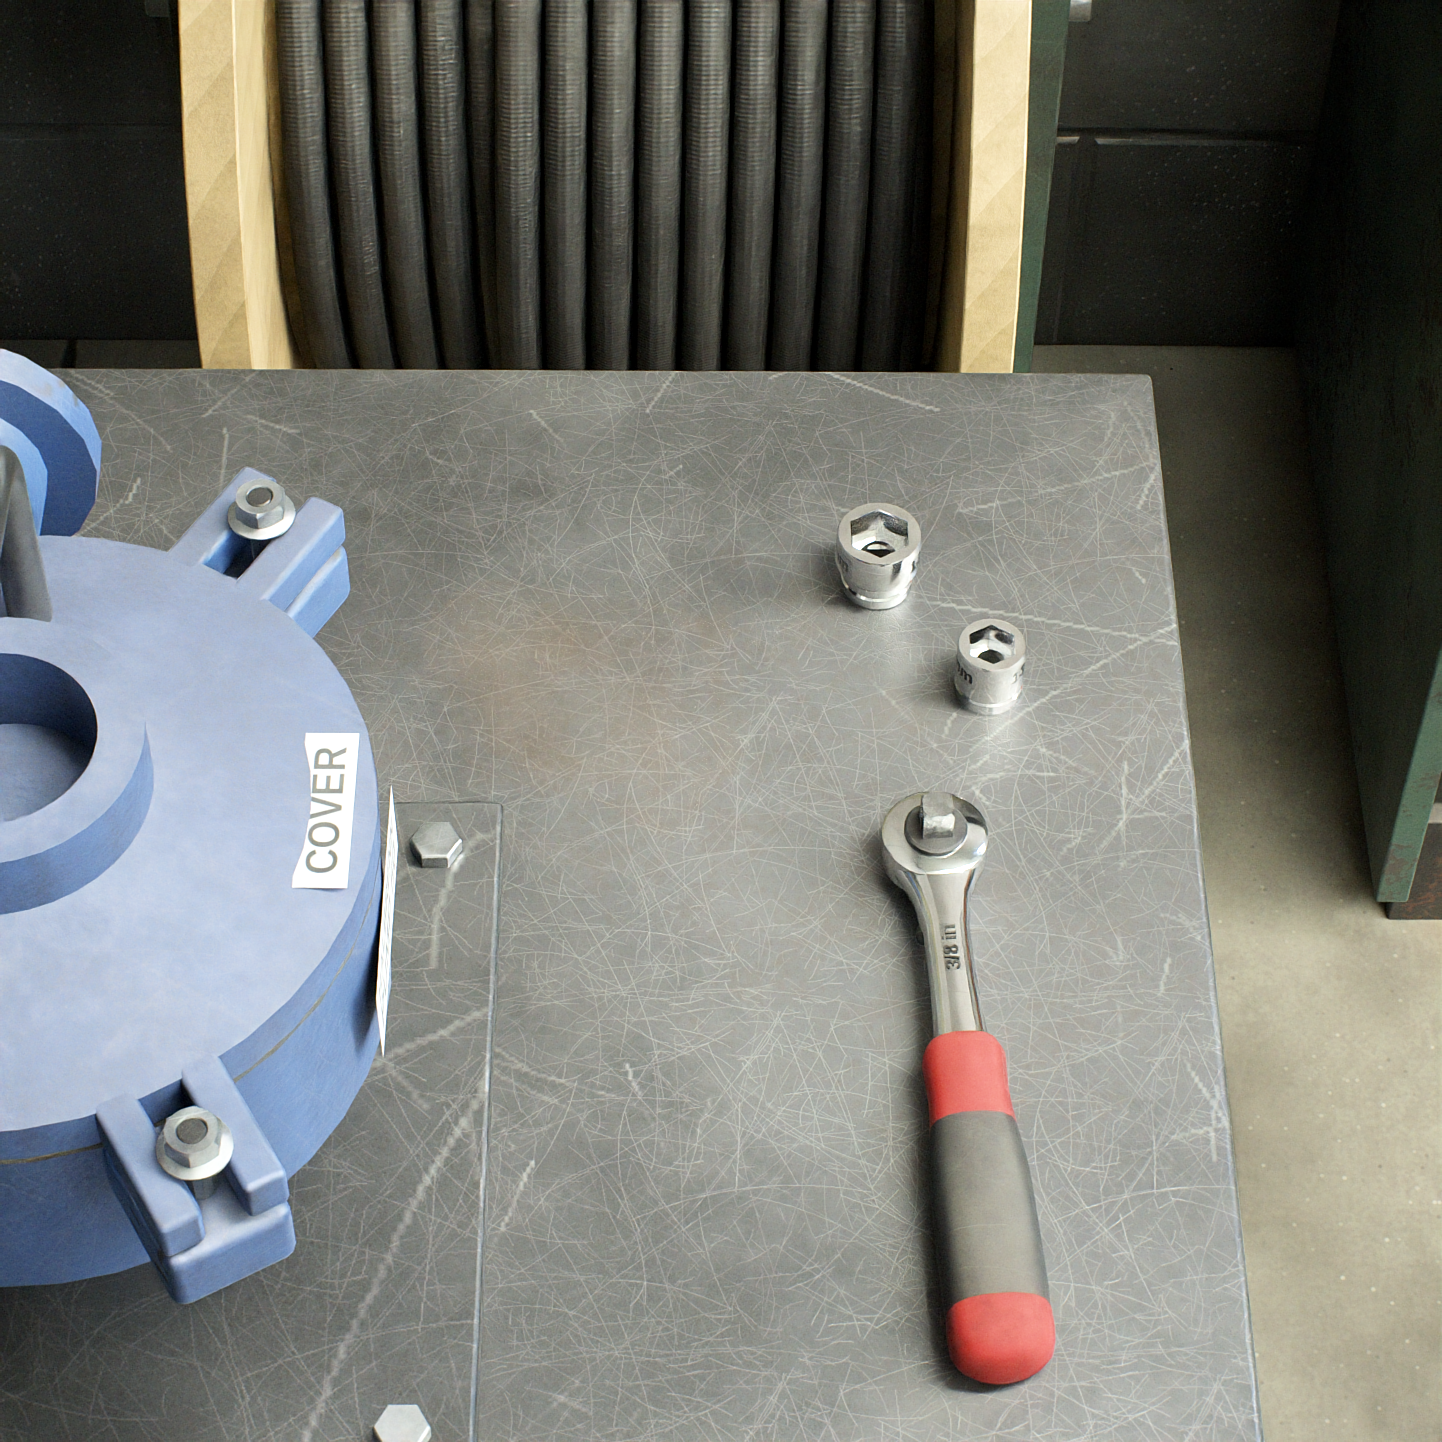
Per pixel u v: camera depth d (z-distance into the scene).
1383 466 2.134
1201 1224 1.044
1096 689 1.170
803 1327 1.021
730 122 1.634
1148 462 1.234
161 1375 0.996
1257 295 2.490
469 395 1.250
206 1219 0.874
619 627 1.184
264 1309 1.009
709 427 1.242
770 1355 1.016
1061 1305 1.027
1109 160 2.393
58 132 2.373
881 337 1.691
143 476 1.225
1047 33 1.817
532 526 1.212
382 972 0.953
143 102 2.349
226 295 1.578
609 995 1.092
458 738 1.154
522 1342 1.017
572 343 1.697
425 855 1.102
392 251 1.674
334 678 0.961
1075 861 1.126
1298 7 2.291
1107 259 2.463
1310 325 2.388
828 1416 1.004
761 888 1.118
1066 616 1.190
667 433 1.240
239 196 1.554
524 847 1.127
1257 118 2.363
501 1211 1.044
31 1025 0.885
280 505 0.987
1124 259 2.463
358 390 1.251
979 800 1.141
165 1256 0.869
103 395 1.249
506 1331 1.019
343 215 1.661
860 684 1.170
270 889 0.913
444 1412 0.990
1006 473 1.230
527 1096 1.069
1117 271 2.472
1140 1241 1.040
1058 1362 1.015
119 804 0.898
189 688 0.950
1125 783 1.146
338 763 0.940
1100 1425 1.003
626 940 1.105
